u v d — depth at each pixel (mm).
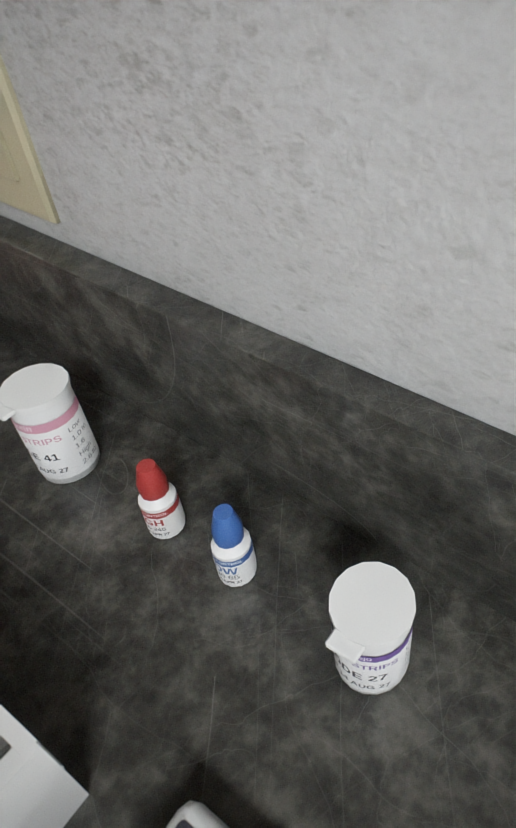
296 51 203
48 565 315
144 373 360
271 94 219
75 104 284
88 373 406
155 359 342
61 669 276
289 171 235
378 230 227
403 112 195
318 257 253
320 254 252
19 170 336
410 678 273
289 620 293
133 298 319
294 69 208
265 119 227
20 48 282
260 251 271
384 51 187
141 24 234
